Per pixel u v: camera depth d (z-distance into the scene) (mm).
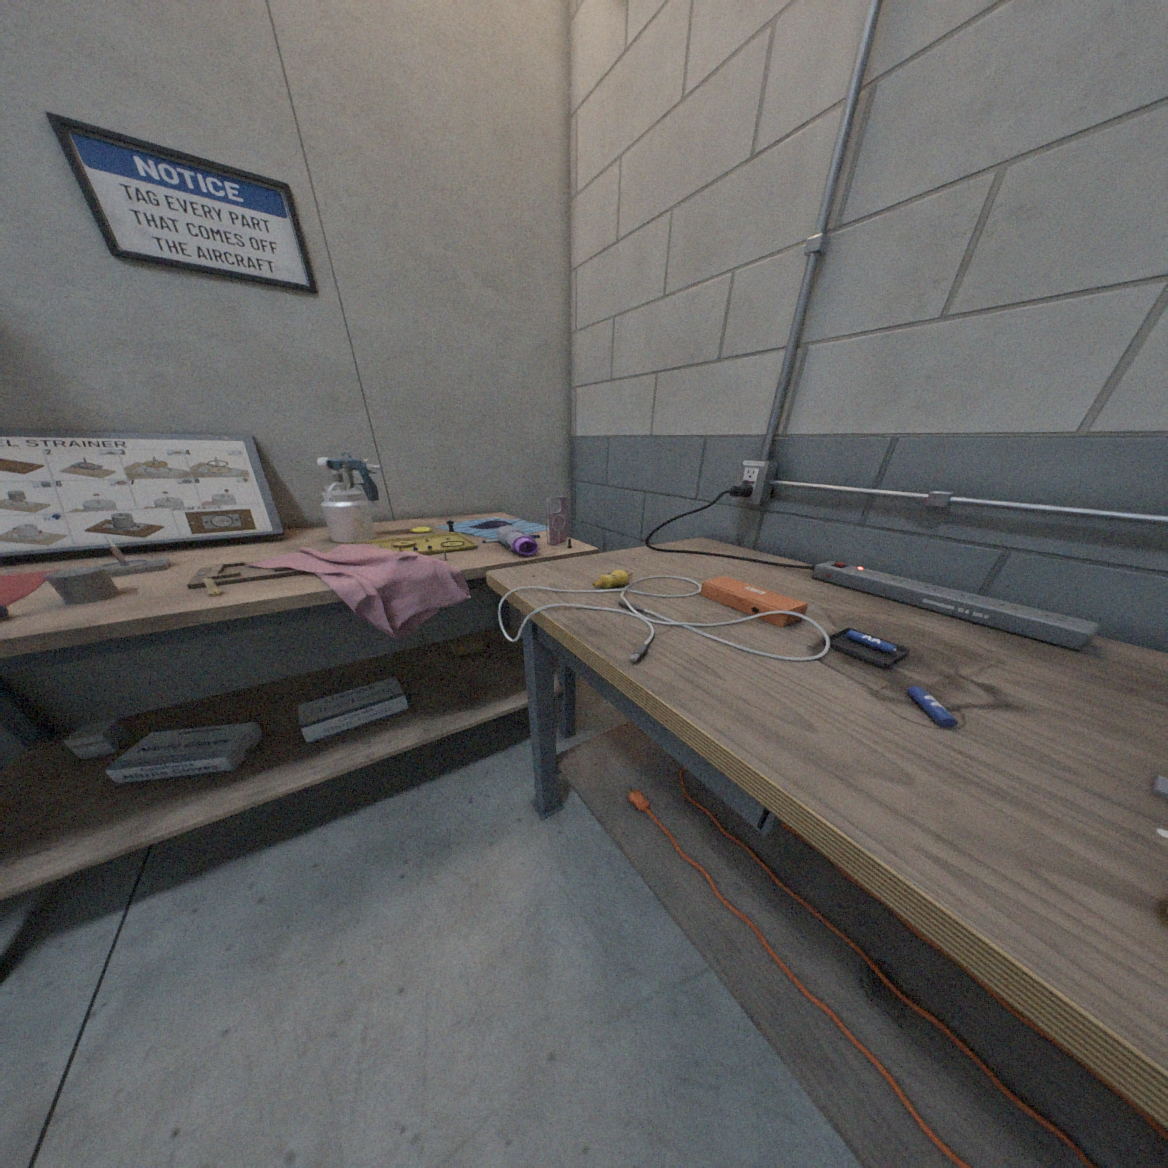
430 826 985
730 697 370
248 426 949
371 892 838
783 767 290
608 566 757
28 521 752
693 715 344
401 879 864
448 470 1248
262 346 903
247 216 809
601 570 732
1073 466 504
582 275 1152
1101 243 444
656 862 743
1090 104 427
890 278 599
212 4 688
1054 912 202
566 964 730
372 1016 658
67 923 774
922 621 544
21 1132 542
